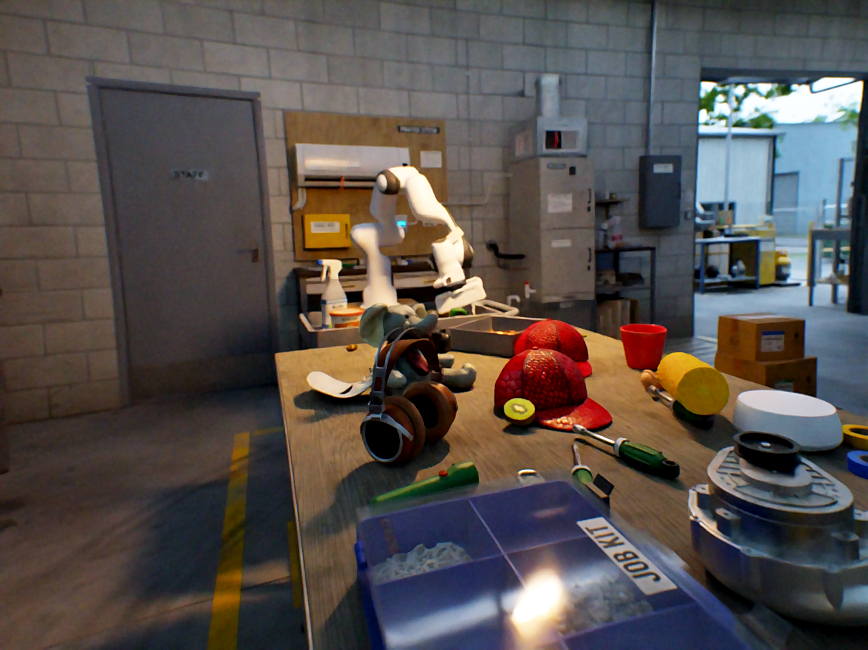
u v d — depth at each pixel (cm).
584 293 435.3
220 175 398.3
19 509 258.6
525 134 435.8
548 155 423.2
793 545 54.6
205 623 178.3
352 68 422.0
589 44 490.2
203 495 258.0
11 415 370.0
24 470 299.0
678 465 81.7
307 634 55.1
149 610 186.2
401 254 440.5
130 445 322.3
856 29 590.9
